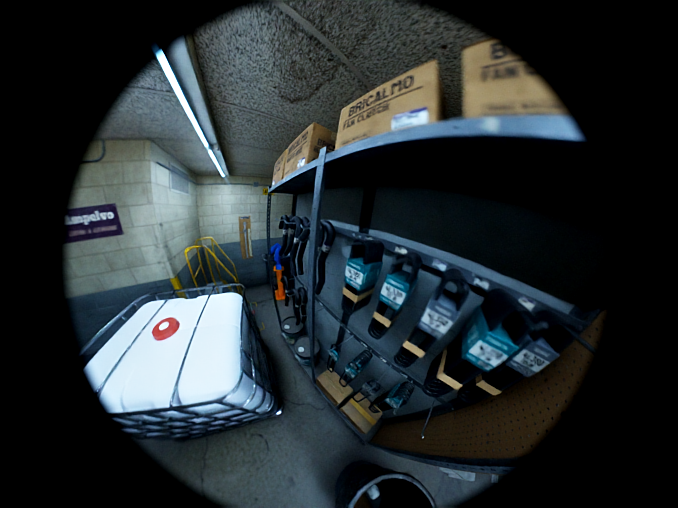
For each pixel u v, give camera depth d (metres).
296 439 0.483
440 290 0.243
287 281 1.189
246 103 0.314
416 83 0.089
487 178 0.159
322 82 0.261
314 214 0.397
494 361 0.115
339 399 0.732
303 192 1.028
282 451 0.362
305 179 0.638
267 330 1.727
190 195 1.066
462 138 0.087
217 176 1.408
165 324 0.351
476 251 0.266
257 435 0.427
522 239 0.148
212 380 0.284
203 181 1.271
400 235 0.482
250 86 0.220
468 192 0.241
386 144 0.177
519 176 0.090
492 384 0.140
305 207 1.036
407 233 0.457
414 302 0.468
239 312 0.794
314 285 0.540
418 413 0.406
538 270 0.117
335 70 0.200
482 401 0.162
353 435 0.564
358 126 0.222
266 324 1.837
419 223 0.410
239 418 0.361
